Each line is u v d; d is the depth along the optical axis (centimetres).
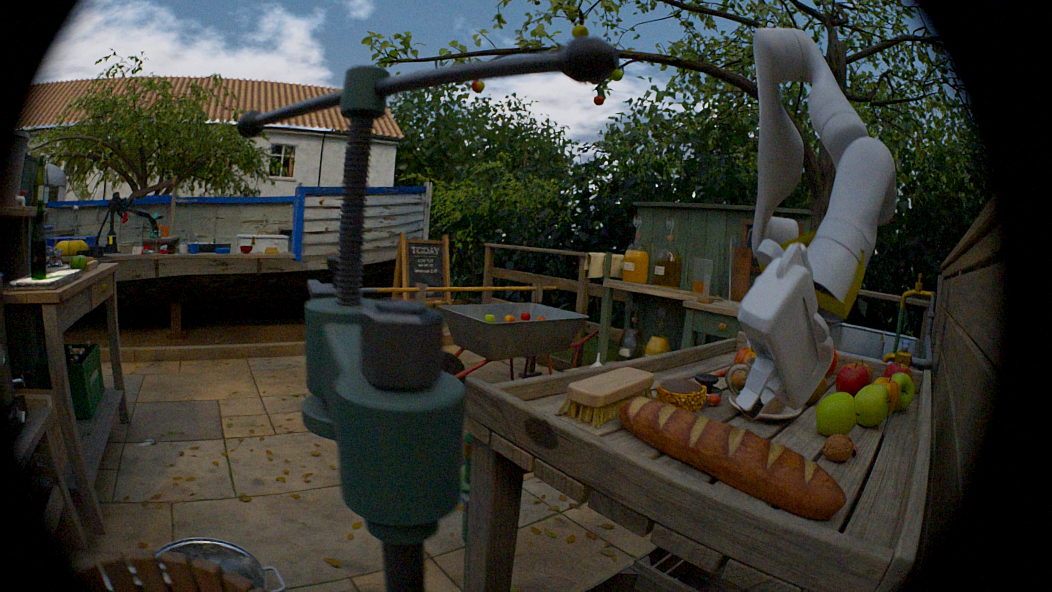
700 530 31.7
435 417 20.8
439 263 469.7
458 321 289.9
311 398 41.1
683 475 34.8
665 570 96.5
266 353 353.9
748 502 29.4
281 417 241.7
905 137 923.0
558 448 45.8
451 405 21.5
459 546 149.0
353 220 38.2
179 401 234.0
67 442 92.1
